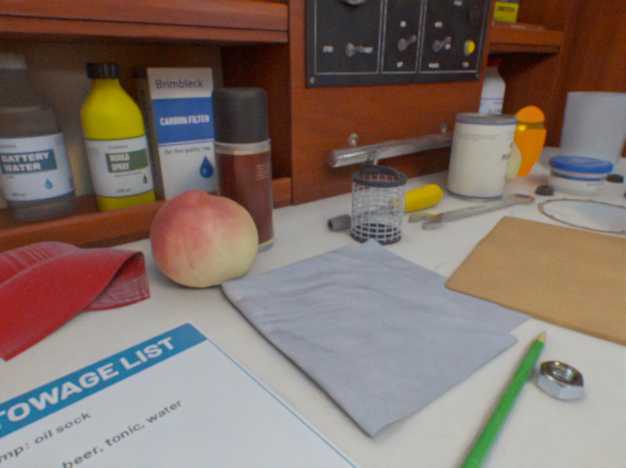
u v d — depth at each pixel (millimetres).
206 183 536
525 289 327
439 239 432
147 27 371
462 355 256
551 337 277
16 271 295
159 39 405
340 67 506
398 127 606
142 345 264
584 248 401
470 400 225
